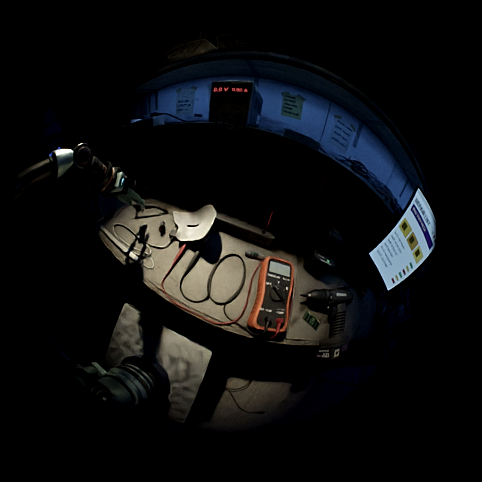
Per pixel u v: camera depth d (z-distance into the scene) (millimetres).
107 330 492
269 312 205
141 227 373
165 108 544
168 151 817
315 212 542
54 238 813
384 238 164
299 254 358
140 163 762
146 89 357
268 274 267
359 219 403
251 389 338
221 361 554
